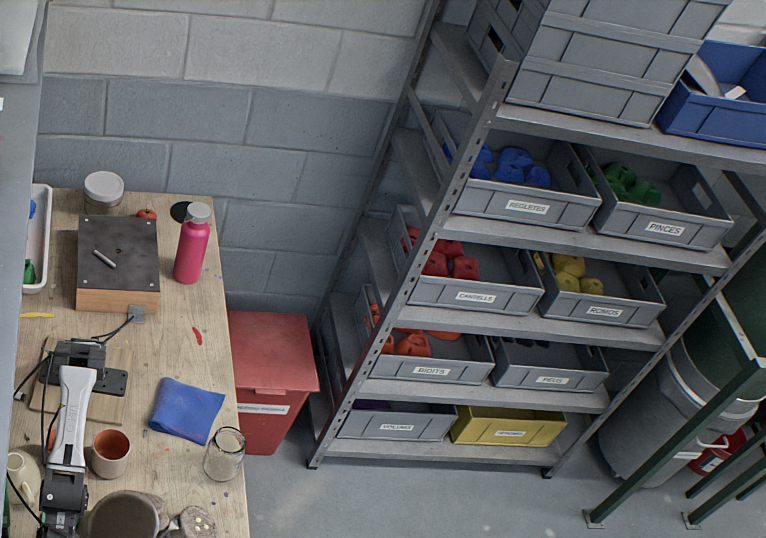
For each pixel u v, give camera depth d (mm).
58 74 2034
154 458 1731
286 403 2506
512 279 2189
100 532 1563
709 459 2677
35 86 1215
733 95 1623
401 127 2078
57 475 1366
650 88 1461
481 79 1616
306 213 2376
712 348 2127
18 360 1875
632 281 2167
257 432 2665
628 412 2561
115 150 2231
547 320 2120
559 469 2774
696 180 1858
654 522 2644
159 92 2060
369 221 2322
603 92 1495
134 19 1881
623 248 1818
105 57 1979
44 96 2091
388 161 2184
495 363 2401
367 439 2697
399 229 2181
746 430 2889
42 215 2148
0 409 870
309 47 1904
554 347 2492
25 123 1158
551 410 2400
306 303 2712
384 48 1878
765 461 2268
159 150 2222
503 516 2664
